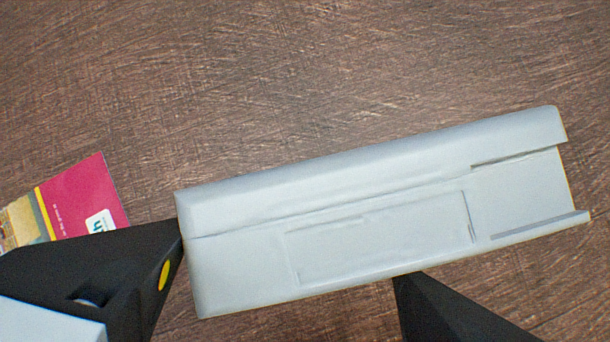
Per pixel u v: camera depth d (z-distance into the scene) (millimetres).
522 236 92
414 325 100
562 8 206
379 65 205
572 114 196
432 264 93
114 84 211
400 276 116
